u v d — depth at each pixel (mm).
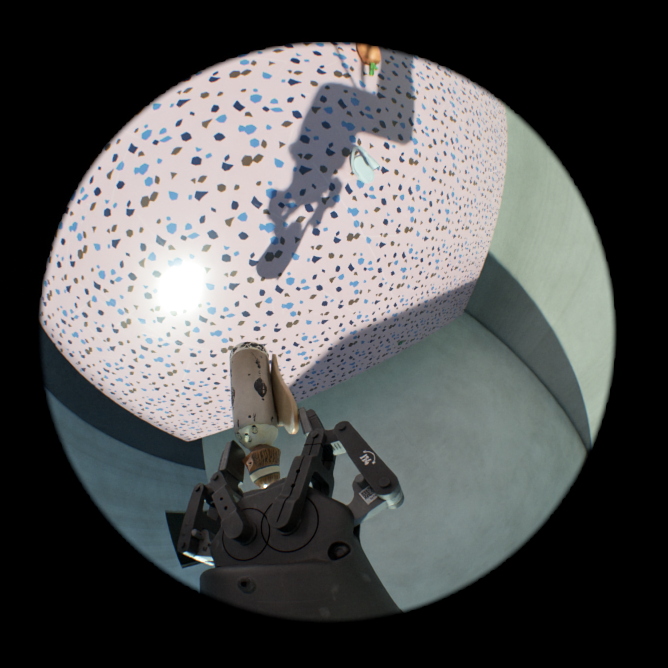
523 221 619
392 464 722
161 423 442
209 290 297
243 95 97
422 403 931
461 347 1173
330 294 439
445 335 1277
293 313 427
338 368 683
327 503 59
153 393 359
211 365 408
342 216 319
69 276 93
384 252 423
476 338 1211
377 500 57
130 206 129
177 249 221
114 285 179
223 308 335
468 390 925
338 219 320
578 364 437
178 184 157
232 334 384
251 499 69
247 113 126
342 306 483
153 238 186
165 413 425
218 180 187
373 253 411
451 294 742
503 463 545
